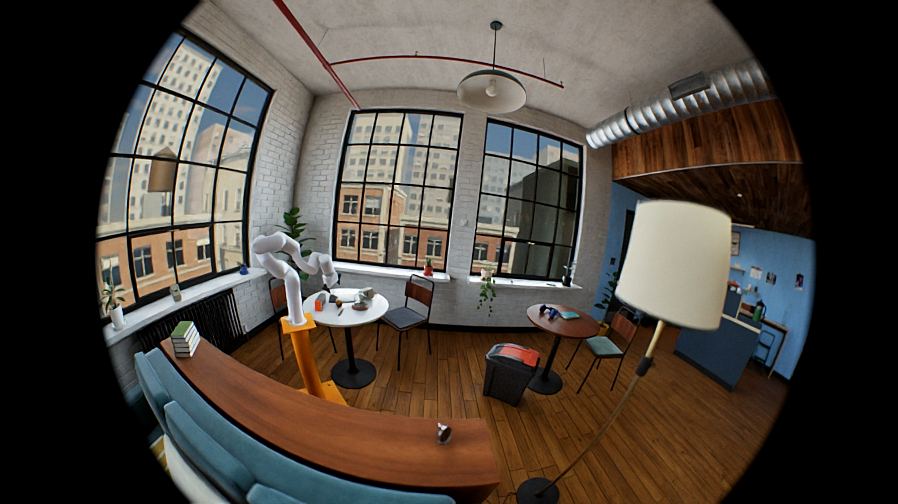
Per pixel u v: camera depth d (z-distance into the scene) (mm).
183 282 628
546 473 736
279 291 1413
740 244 1255
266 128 1335
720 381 711
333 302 1423
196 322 684
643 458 554
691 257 242
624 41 626
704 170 947
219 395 301
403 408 1304
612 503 329
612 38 667
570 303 2814
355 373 1539
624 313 3168
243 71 652
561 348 2366
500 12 804
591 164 2469
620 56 815
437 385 1638
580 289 2534
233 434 191
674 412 815
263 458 193
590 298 2829
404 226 2517
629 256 441
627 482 431
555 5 586
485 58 1446
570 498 495
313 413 492
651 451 573
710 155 773
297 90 1550
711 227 201
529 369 1319
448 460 442
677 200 270
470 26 1014
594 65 1094
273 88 1181
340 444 411
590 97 1618
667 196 2169
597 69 1128
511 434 1118
